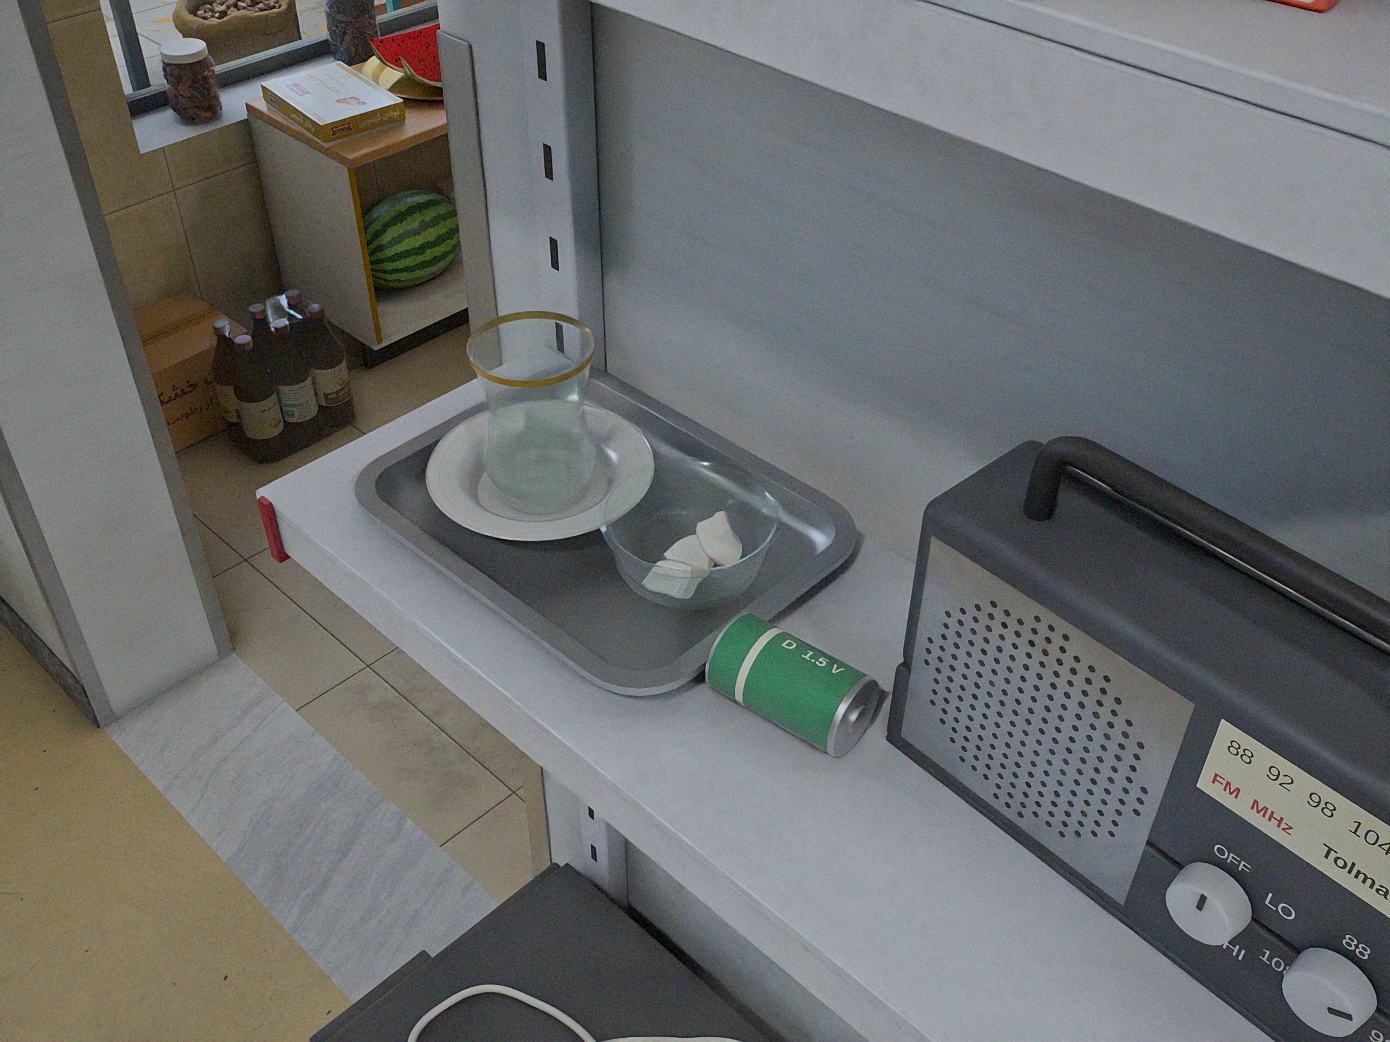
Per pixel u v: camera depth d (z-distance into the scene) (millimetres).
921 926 469
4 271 1842
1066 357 526
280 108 2891
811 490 624
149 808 2195
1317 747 375
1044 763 463
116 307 1983
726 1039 926
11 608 2400
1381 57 225
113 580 2202
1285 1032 431
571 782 544
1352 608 370
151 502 2185
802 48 285
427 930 2028
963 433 583
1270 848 402
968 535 444
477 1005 950
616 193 674
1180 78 231
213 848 2137
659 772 519
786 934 474
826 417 641
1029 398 548
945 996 449
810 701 509
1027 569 431
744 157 599
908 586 599
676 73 605
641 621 579
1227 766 400
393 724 2332
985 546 440
